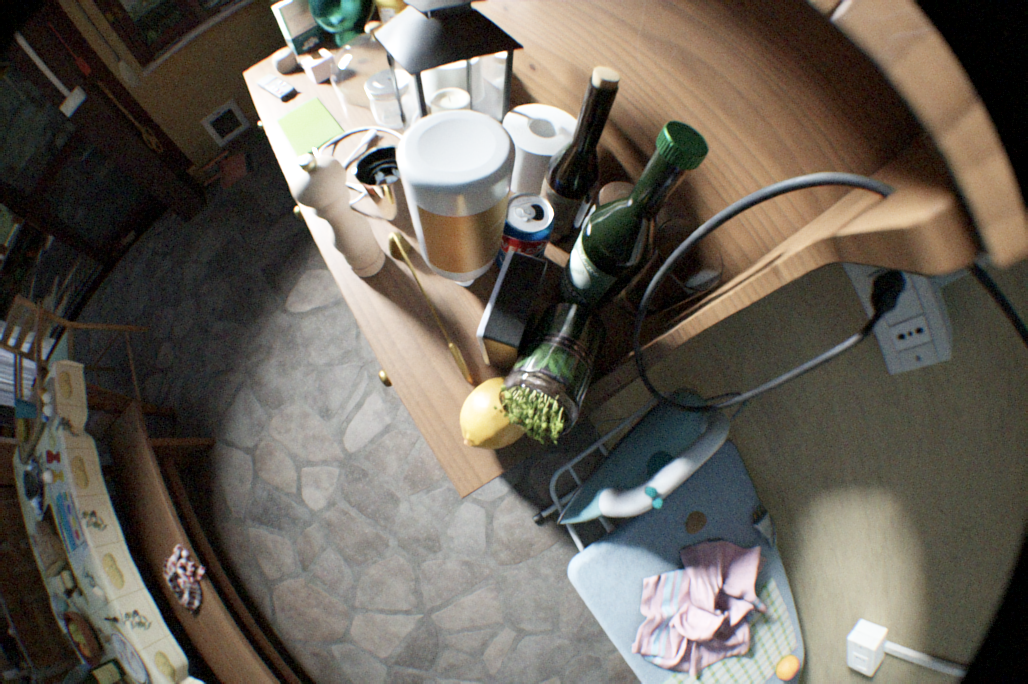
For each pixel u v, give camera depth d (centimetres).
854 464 27.2
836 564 32.9
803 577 43.1
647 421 47.1
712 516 45.3
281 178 155.2
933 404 13.3
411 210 27.6
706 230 16.7
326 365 137.6
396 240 43.4
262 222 150.3
